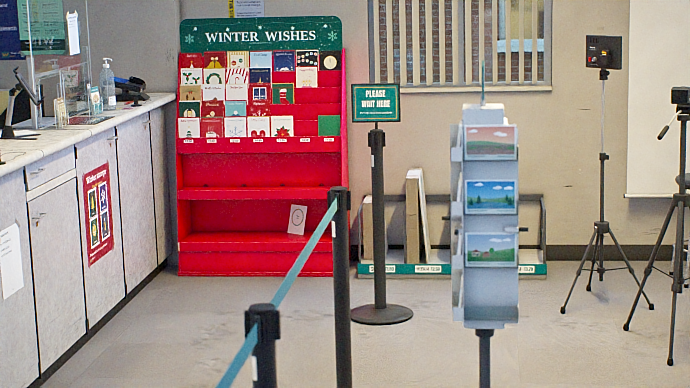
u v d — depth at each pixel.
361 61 7.260
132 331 6.138
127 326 6.227
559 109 7.182
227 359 5.658
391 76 7.300
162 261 7.226
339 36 7.147
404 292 6.730
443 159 7.316
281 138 7.092
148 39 7.238
